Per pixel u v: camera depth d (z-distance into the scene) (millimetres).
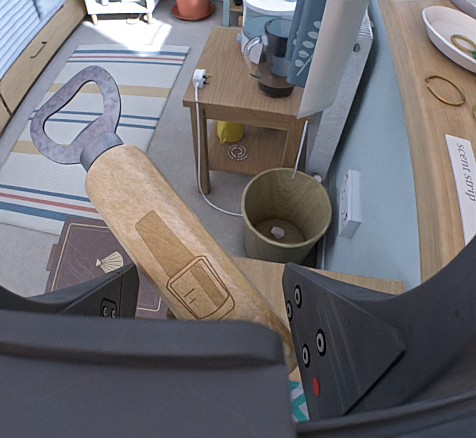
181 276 139
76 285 98
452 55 169
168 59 1833
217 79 1047
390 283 496
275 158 1340
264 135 1389
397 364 62
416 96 164
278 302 481
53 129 1598
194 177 1485
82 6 1953
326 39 405
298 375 437
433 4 217
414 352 56
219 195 1449
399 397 60
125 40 1935
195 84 998
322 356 102
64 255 417
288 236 1367
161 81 1747
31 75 1653
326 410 98
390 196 666
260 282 494
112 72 1786
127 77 1764
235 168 1314
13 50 1417
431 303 52
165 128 1604
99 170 146
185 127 1608
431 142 147
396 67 197
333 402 92
